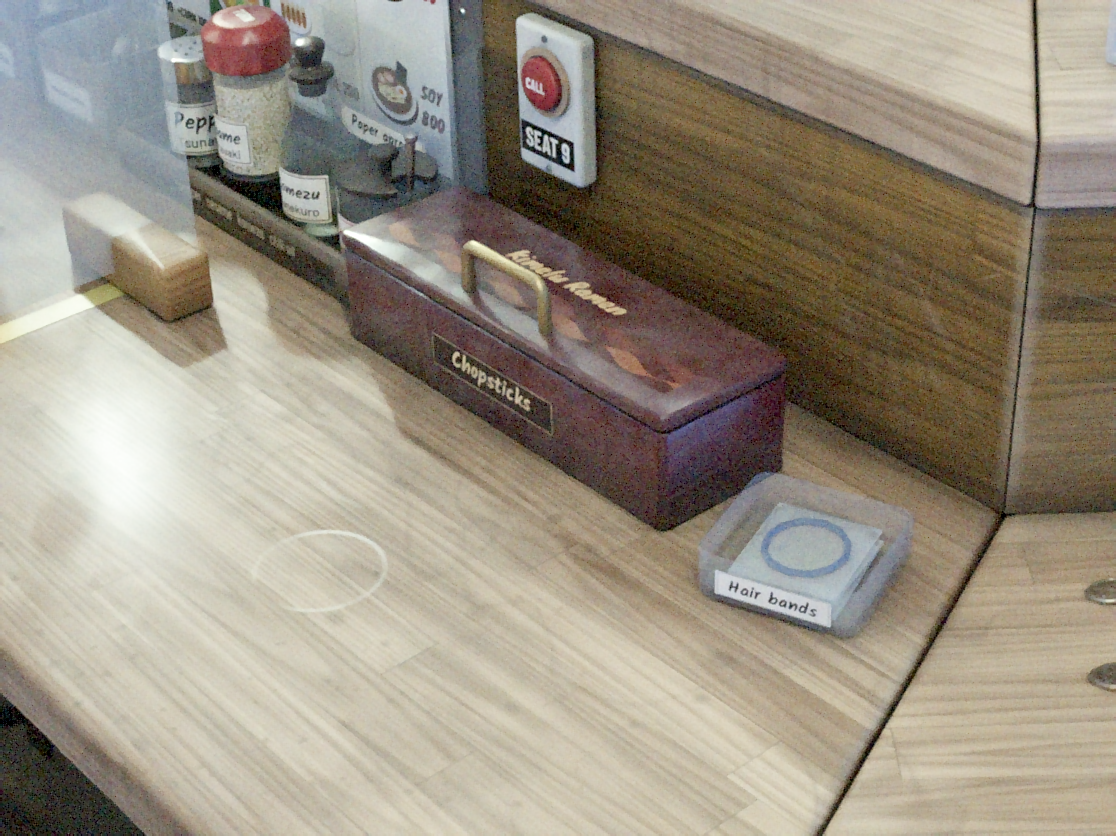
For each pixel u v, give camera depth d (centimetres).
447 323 109.2
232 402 112.4
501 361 106.6
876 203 100.5
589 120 113.8
